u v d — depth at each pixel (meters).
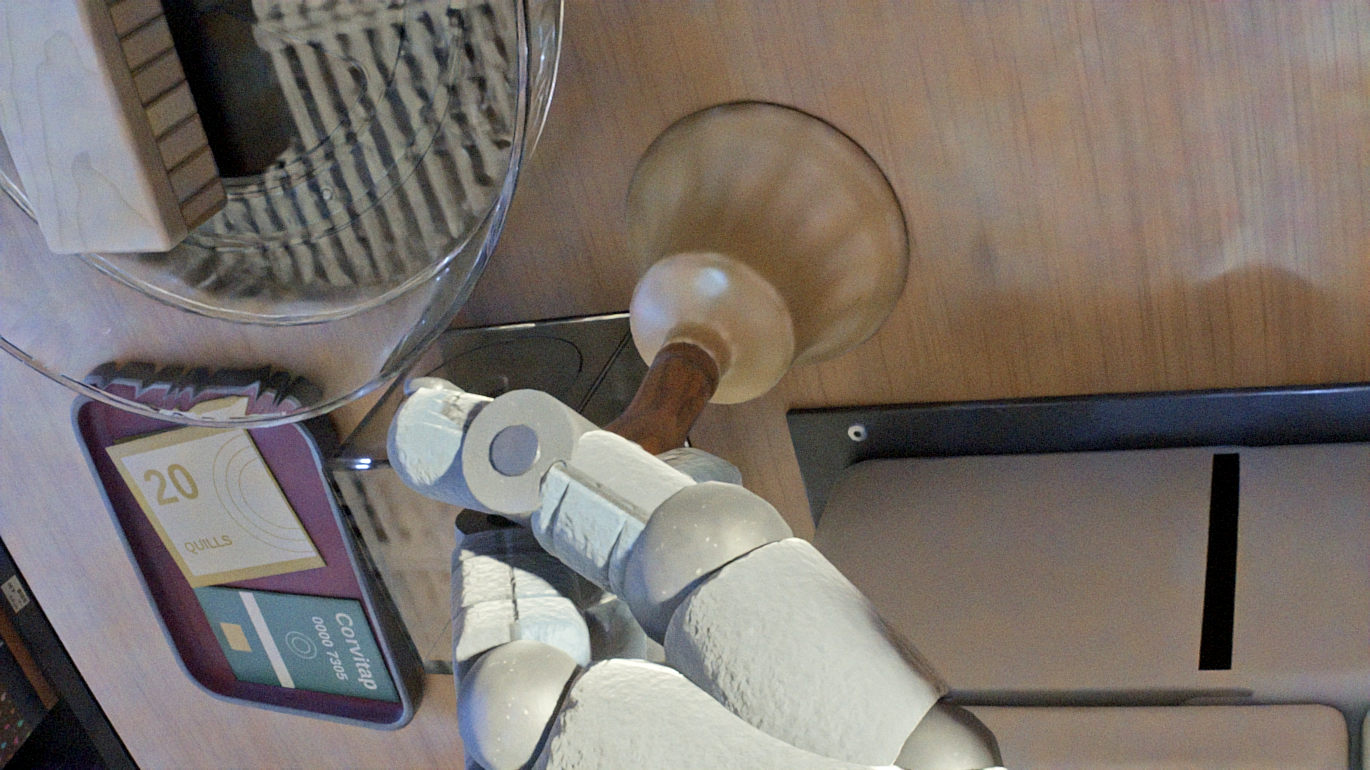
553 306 0.457
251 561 0.566
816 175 0.388
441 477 0.207
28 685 1.942
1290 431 0.391
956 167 0.387
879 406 0.436
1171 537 0.371
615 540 0.192
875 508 0.418
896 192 0.397
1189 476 0.390
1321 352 0.379
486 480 0.201
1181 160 0.364
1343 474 0.370
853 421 0.439
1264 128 0.351
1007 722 0.333
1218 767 0.302
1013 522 0.395
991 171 0.384
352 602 0.562
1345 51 0.332
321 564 0.556
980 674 0.349
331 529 0.544
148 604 0.622
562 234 0.441
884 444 0.440
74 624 0.653
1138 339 0.397
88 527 0.606
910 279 0.411
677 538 0.186
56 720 2.030
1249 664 0.324
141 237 0.432
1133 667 0.336
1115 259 0.386
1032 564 0.378
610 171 0.423
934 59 0.372
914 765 0.167
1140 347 0.398
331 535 0.546
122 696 0.674
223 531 0.561
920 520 0.408
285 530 0.551
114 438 0.559
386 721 0.587
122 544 0.578
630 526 0.190
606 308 0.451
